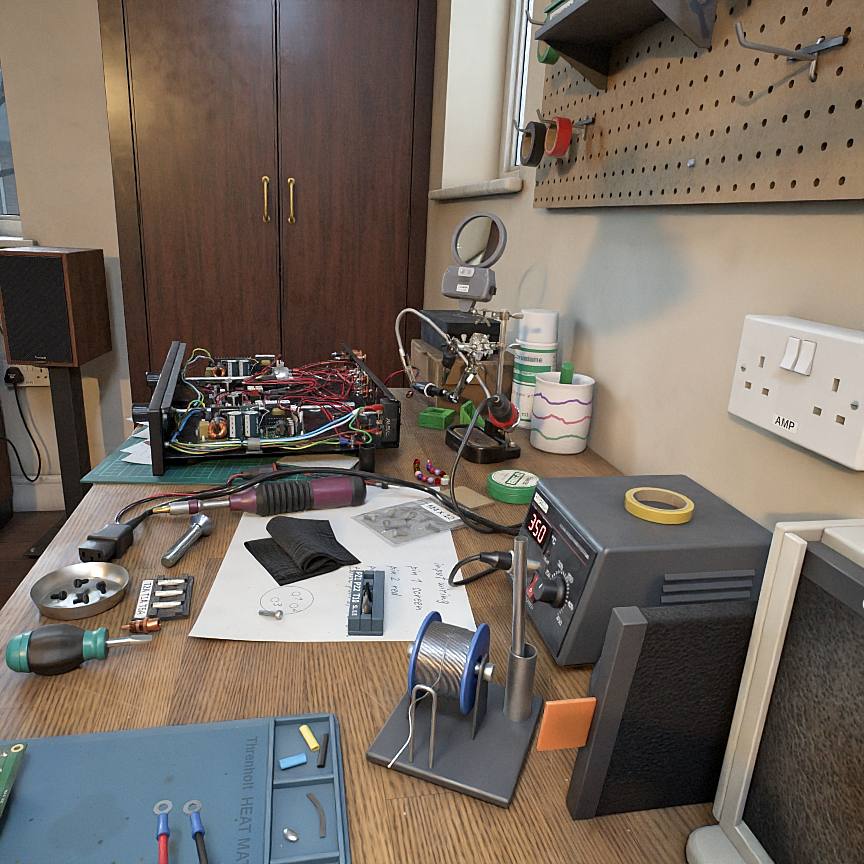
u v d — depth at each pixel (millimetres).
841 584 264
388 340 2219
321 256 2099
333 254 2104
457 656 382
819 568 275
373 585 540
